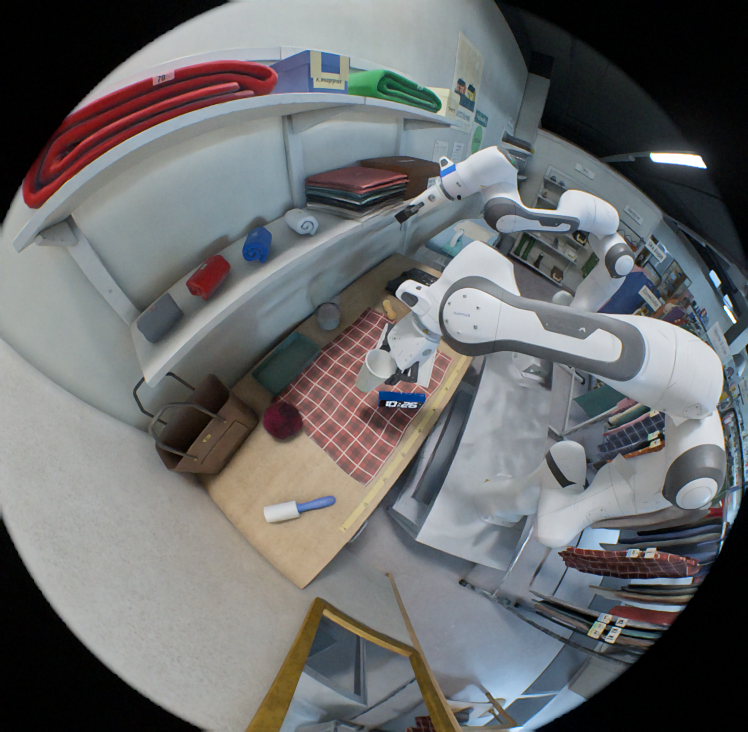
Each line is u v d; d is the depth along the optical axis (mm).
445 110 389
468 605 929
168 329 317
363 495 621
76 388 236
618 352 127
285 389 779
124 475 279
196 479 582
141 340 304
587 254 2062
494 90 647
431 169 585
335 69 151
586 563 462
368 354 519
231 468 632
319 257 801
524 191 2119
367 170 512
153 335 281
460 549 546
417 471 1323
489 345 225
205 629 134
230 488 598
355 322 948
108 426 322
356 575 804
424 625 868
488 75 480
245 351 765
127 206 192
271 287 700
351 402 771
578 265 2292
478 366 1902
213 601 210
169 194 257
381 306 1004
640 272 839
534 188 1979
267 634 211
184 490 469
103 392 320
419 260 1665
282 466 652
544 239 2338
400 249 1297
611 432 738
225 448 582
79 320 205
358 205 467
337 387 797
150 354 289
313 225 440
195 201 320
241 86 102
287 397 770
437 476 1216
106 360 307
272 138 339
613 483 203
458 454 709
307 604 396
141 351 291
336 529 565
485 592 943
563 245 2279
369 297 1032
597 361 145
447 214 1544
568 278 2563
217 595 232
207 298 346
